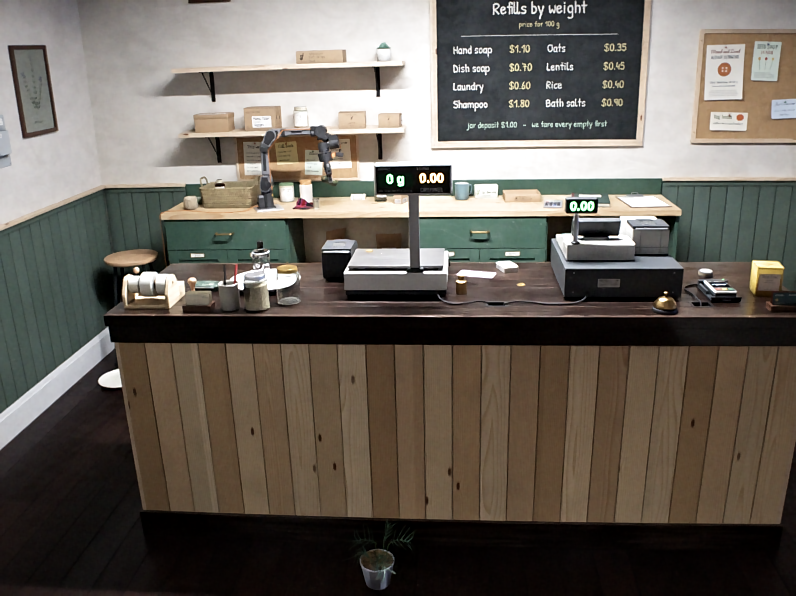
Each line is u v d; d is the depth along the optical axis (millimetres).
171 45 4260
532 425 2570
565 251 2614
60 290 4069
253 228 4125
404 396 2573
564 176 4324
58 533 2863
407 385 2559
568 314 2415
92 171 4445
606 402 2519
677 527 2640
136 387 2651
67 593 2532
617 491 2630
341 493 2725
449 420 2590
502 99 4198
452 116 4252
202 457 2725
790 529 2756
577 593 2479
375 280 2592
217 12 4179
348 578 2588
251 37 4210
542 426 2568
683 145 4208
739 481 2578
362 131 4117
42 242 3886
